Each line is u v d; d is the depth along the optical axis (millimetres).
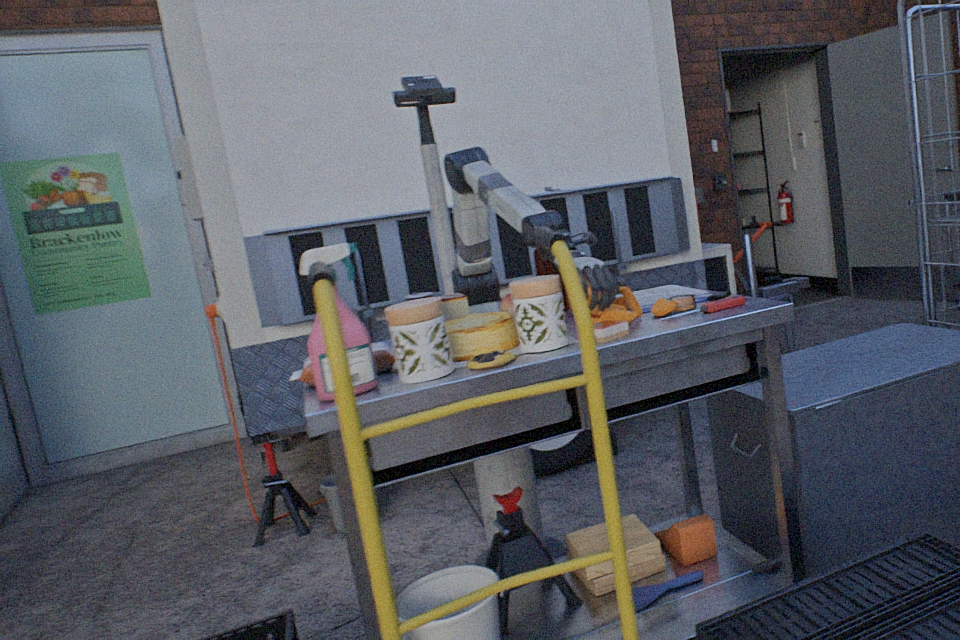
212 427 4542
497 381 1380
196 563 2881
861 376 2006
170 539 3154
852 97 5997
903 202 5822
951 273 5232
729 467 2169
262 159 2896
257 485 3683
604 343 1489
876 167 5948
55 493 4005
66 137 4154
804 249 7264
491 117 3251
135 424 4381
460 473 3459
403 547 2770
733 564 1903
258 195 2898
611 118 3482
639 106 3536
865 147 5992
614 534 1171
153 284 4371
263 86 2880
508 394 1105
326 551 2827
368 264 2954
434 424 1424
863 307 5901
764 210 7767
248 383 2922
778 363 1675
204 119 2804
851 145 6090
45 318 4170
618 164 3512
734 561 1917
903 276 5944
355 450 999
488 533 2204
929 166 5597
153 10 4189
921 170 2504
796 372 2130
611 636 1670
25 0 3959
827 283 7022
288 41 2906
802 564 1742
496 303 2130
